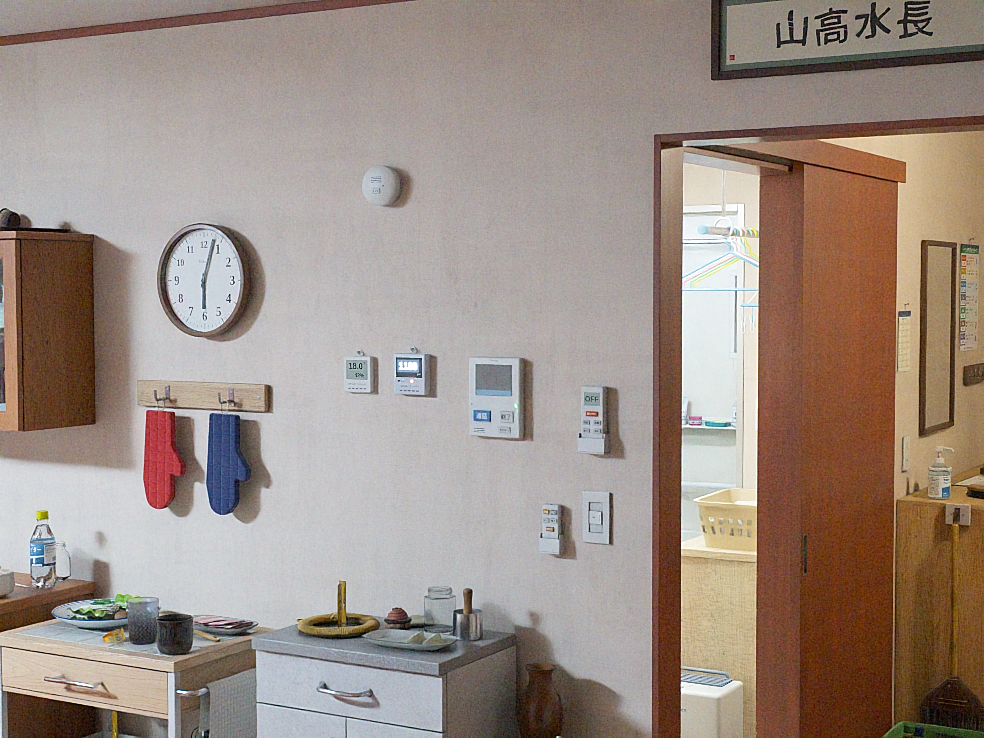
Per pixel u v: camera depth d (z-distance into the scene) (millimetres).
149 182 4242
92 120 4336
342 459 3961
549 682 3570
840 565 4737
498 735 3647
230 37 4079
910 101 3201
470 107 3725
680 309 3597
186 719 4263
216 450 4092
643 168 3506
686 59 3443
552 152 3620
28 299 4150
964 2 3132
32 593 4212
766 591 4571
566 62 3591
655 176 3488
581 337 3604
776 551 4550
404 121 3821
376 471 3910
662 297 3507
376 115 3861
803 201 4366
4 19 4209
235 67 4076
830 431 4623
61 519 4466
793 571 4430
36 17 4177
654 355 3509
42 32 4403
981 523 5254
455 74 3742
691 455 7943
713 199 6000
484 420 3712
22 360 4142
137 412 4302
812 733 4543
